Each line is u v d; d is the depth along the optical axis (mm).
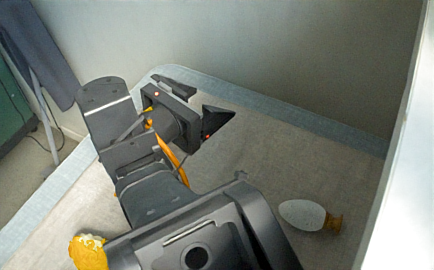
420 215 115
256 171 722
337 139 771
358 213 656
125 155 405
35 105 1909
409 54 680
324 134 780
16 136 1864
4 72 1655
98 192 696
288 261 177
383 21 660
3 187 1749
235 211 191
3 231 642
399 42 673
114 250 176
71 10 1123
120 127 399
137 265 164
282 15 768
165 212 210
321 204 671
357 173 713
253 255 197
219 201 198
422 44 176
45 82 1230
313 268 594
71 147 1909
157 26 986
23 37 1068
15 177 1788
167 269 196
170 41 1005
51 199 687
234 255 210
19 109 1825
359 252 121
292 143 764
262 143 766
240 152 753
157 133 462
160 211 219
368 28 687
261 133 783
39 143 1818
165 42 1019
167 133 473
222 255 208
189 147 500
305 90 892
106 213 667
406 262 105
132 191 302
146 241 180
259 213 182
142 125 453
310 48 794
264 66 902
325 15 716
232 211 190
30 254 612
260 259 207
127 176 348
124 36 1089
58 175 723
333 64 794
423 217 114
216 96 859
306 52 807
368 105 825
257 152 752
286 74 885
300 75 865
